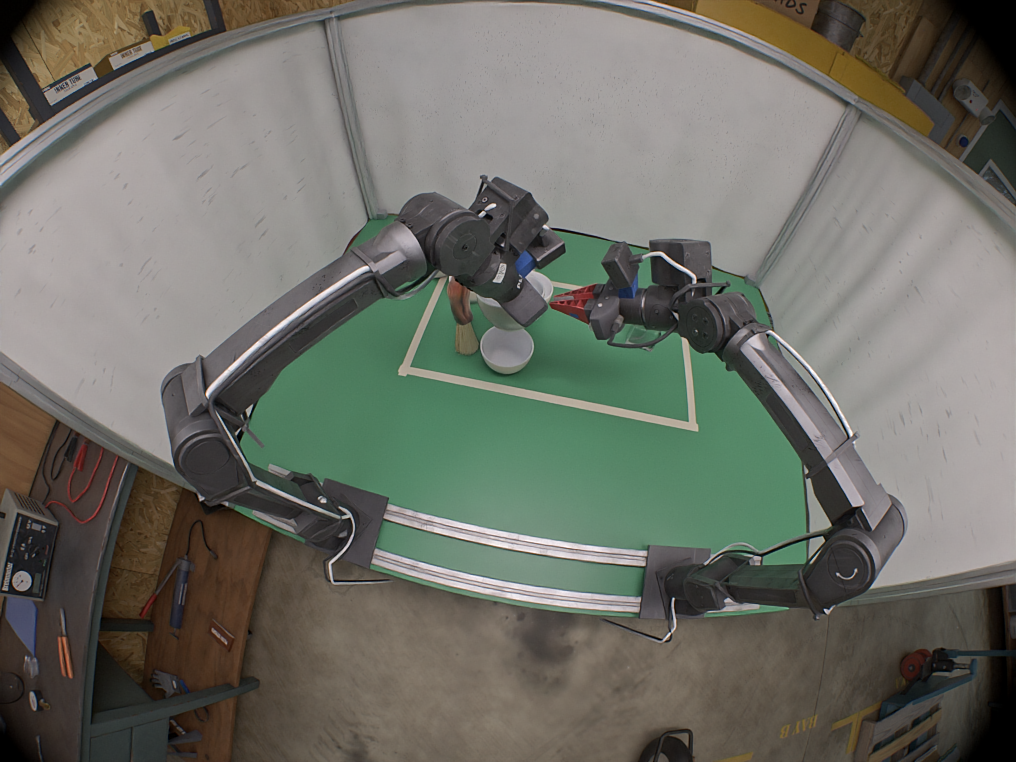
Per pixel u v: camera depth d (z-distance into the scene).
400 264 0.261
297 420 0.704
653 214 0.891
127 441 0.343
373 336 0.816
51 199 0.144
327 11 0.427
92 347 0.282
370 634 1.070
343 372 0.766
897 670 0.630
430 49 0.578
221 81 0.335
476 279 0.349
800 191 0.631
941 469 0.235
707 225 0.851
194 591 0.918
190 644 0.794
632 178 0.810
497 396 0.737
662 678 0.959
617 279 0.387
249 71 0.377
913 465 0.303
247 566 1.010
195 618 0.860
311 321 0.234
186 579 0.917
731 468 0.650
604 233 1.001
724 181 0.712
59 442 0.470
